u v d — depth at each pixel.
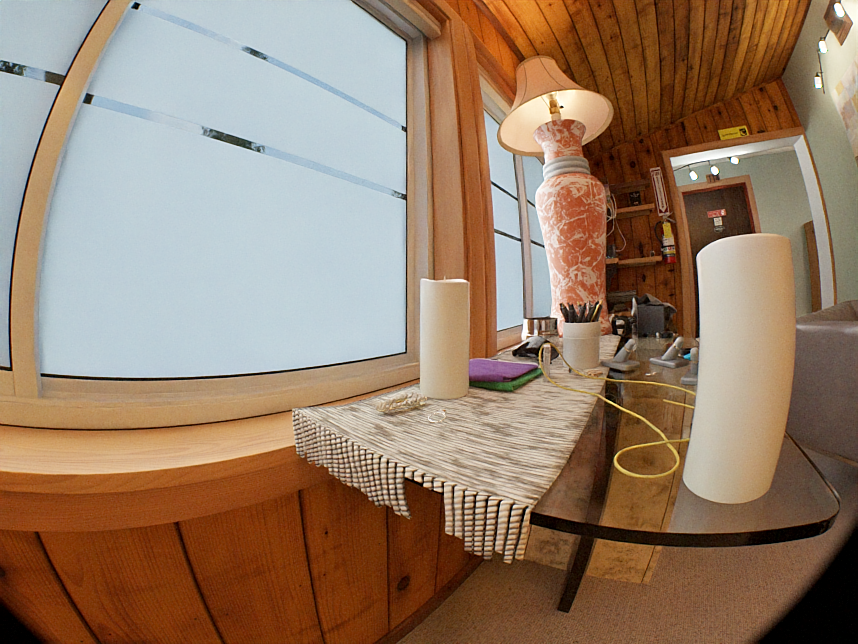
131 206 0.348
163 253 0.380
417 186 0.833
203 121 0.441
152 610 0.124
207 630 0.154
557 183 0.979
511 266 1.301
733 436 0.097
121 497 0.169
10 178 0.190
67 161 0.273
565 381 0.439
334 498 0.374
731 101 1.714
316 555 0.321
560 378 0.460
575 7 1.163
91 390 0.261
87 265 0.291
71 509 0.122
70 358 0.251
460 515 0.166
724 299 0.127
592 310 0.511
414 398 0.378
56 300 0.250
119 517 0.157
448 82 0.833
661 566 0.389
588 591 0.415
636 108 1.969
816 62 0.729
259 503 0.291
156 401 0.303
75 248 0.280
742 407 0.098
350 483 0.248
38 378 0.195
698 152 1.977
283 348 0.509
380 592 0.380
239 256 0.474
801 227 1.729
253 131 0.513
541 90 0.982
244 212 0.489
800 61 0.919
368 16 0.796
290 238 0.552
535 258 1.466
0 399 0.139
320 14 0.656
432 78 0.879
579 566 0.409
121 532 0.156
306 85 0.611
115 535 0.149
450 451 0.243
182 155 0.413
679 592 0.262
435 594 0.486
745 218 2.360
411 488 0.496
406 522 0.470
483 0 1.155
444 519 0.557
